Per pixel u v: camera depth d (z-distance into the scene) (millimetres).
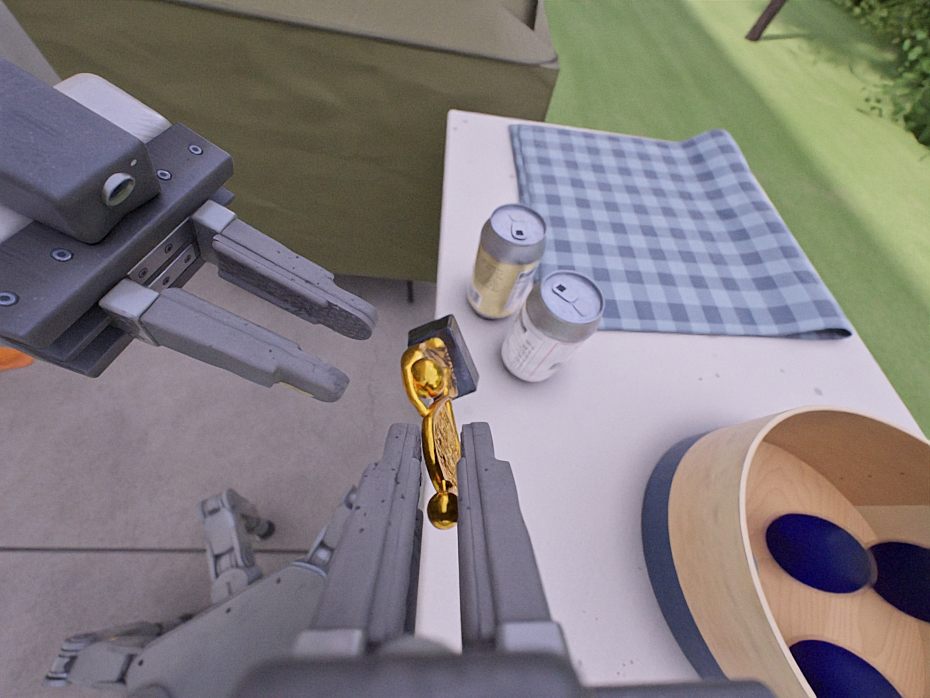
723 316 421
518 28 554
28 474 867
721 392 372
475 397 333
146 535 836
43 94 85
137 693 509
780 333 416
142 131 114
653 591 271
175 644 559
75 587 775
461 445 119
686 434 342
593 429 332
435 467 118
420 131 667
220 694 538
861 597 279
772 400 375
